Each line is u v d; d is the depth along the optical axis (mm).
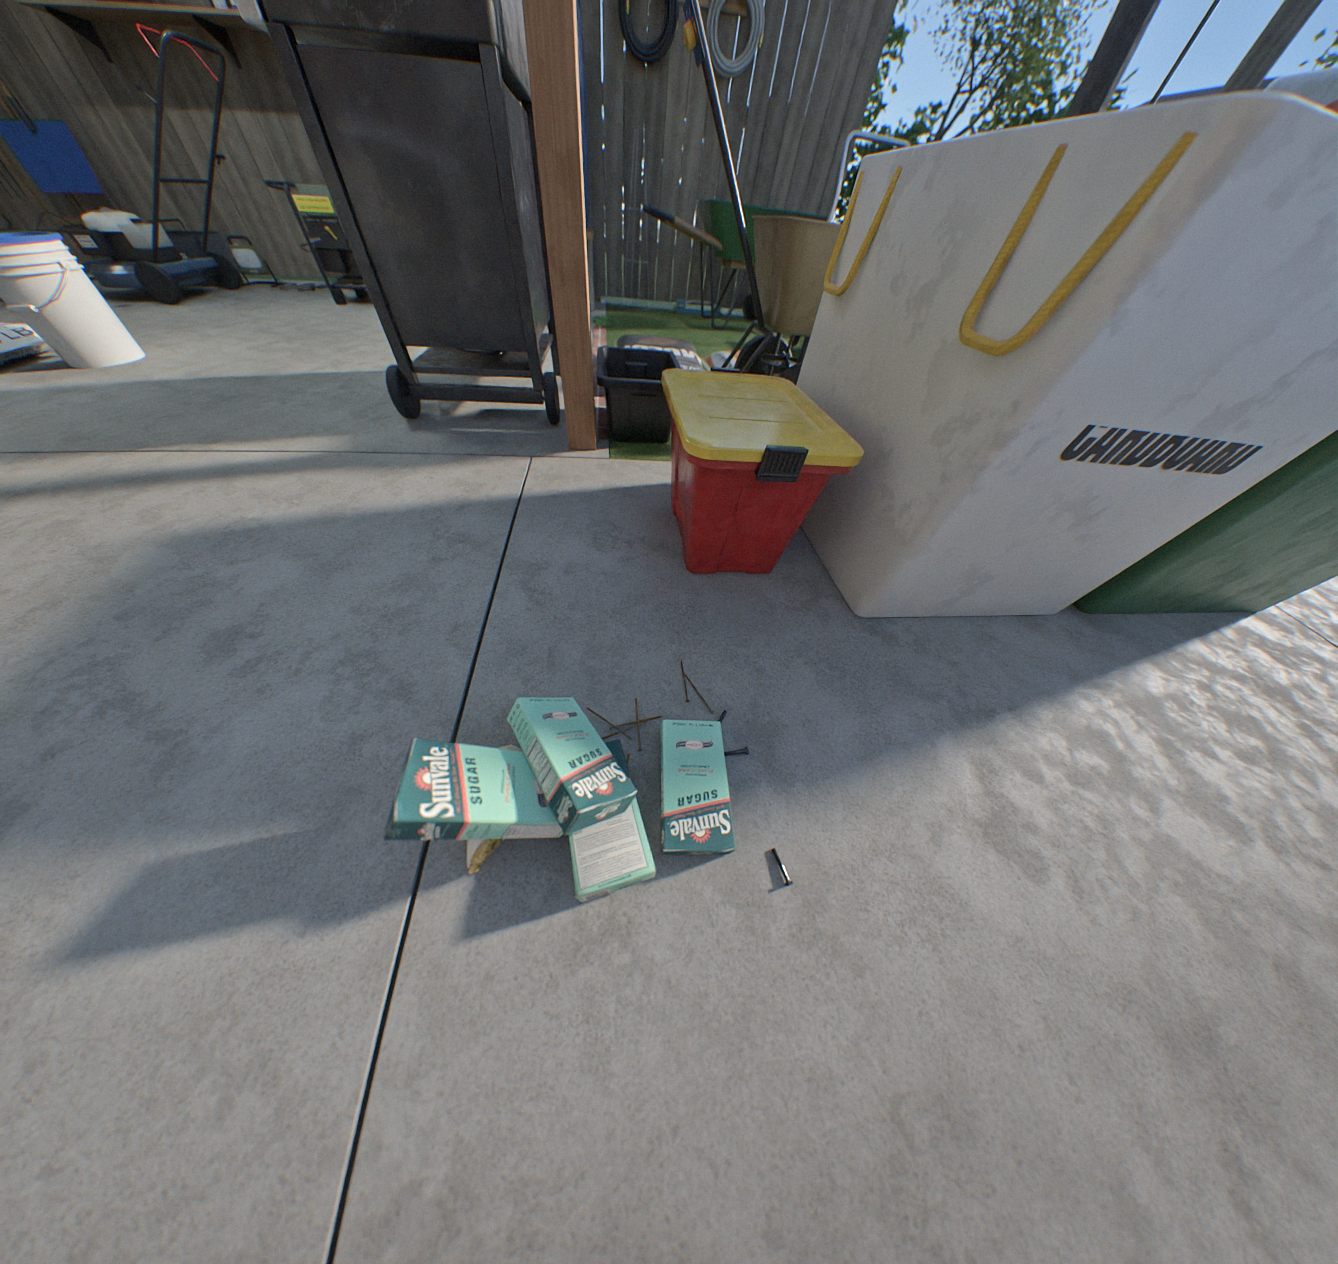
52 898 346
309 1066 299
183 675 522
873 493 655
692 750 474
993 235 414
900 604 701
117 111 1911
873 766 528
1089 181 322
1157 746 593
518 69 818
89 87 1829
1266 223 276
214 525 747
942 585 663
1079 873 455
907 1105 316
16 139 1824
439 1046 316
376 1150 274
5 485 782
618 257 2743
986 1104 319
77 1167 247
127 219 1842
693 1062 324
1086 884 447
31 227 2195
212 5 1701
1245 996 380
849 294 681
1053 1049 346
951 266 471
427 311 962
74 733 453
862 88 2183
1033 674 674
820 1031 345
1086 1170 294
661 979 360
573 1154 284
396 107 693
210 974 328
